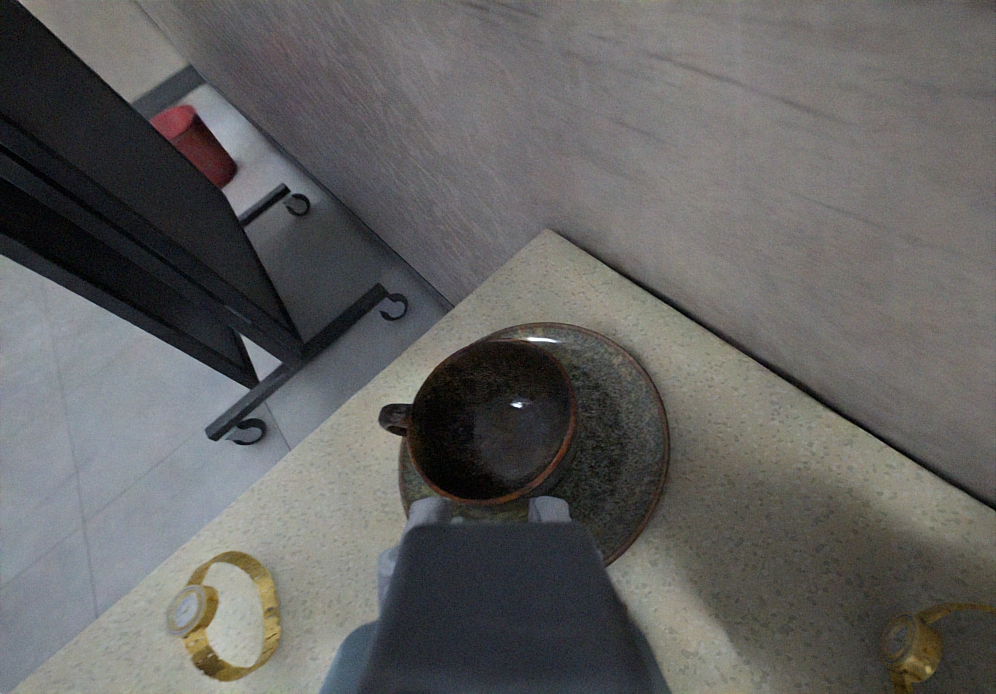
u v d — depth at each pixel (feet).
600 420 0.889
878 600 0.669
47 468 5.015
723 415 0.854
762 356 0.888
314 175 5.603
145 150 3.906
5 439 5.455
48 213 2.916
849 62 0.435
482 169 1.319
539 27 0.722
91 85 3.953
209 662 0.748
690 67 0.565
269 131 6.149
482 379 0.901
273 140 6.549
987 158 0.410
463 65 0.985
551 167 1.005
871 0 0.395
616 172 0.835
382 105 1.611
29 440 5.325
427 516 0.492
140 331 5.770
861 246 0.558
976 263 0.476
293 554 0.968
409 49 1.133
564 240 1.174
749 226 0.675
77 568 4.249
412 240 3.251
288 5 1.641
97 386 5.471
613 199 0.906
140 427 4.925
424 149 1.597
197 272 2.996
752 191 0.626
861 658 0.645
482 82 0.974
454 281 3.099
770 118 0.532
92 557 4.262
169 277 2.918
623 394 0.900
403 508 0.885
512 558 0.225
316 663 0.849
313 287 5.225
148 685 0.922
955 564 0.666
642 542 0.791
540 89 0.834
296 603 0.914
